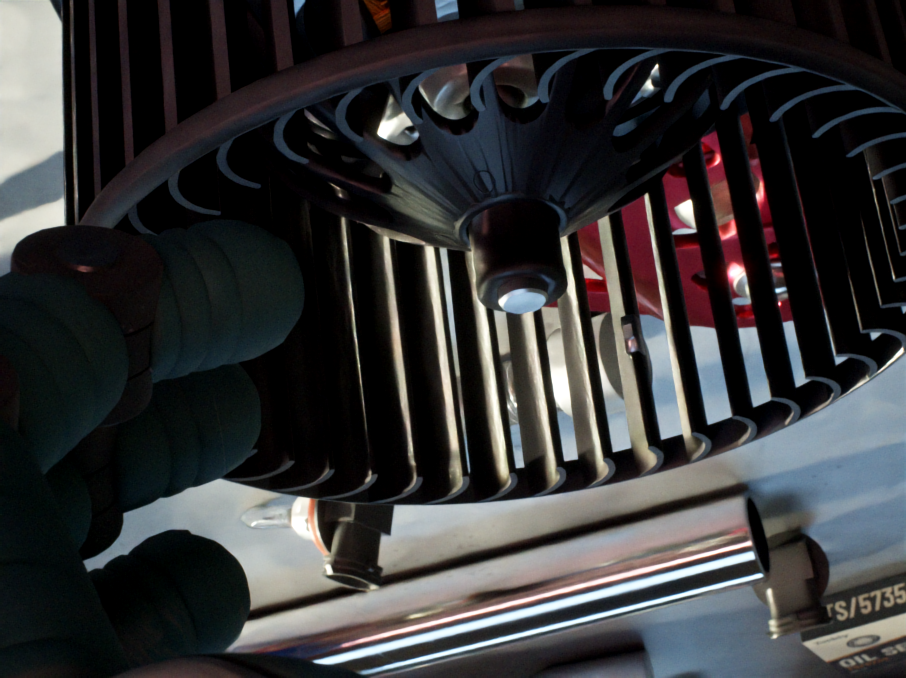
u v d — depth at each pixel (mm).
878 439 793
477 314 430
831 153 387
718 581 807
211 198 314
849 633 928
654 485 806
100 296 195
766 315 398
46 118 553
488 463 418
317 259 429
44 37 523
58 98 546
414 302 432
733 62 301
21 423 181
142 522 783
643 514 830
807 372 384
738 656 993
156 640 222
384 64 287
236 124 295
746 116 519
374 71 288
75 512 208
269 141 367
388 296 425
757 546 829
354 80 289
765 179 403
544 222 353
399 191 358
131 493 218
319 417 402
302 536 763
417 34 288
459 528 821
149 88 328
